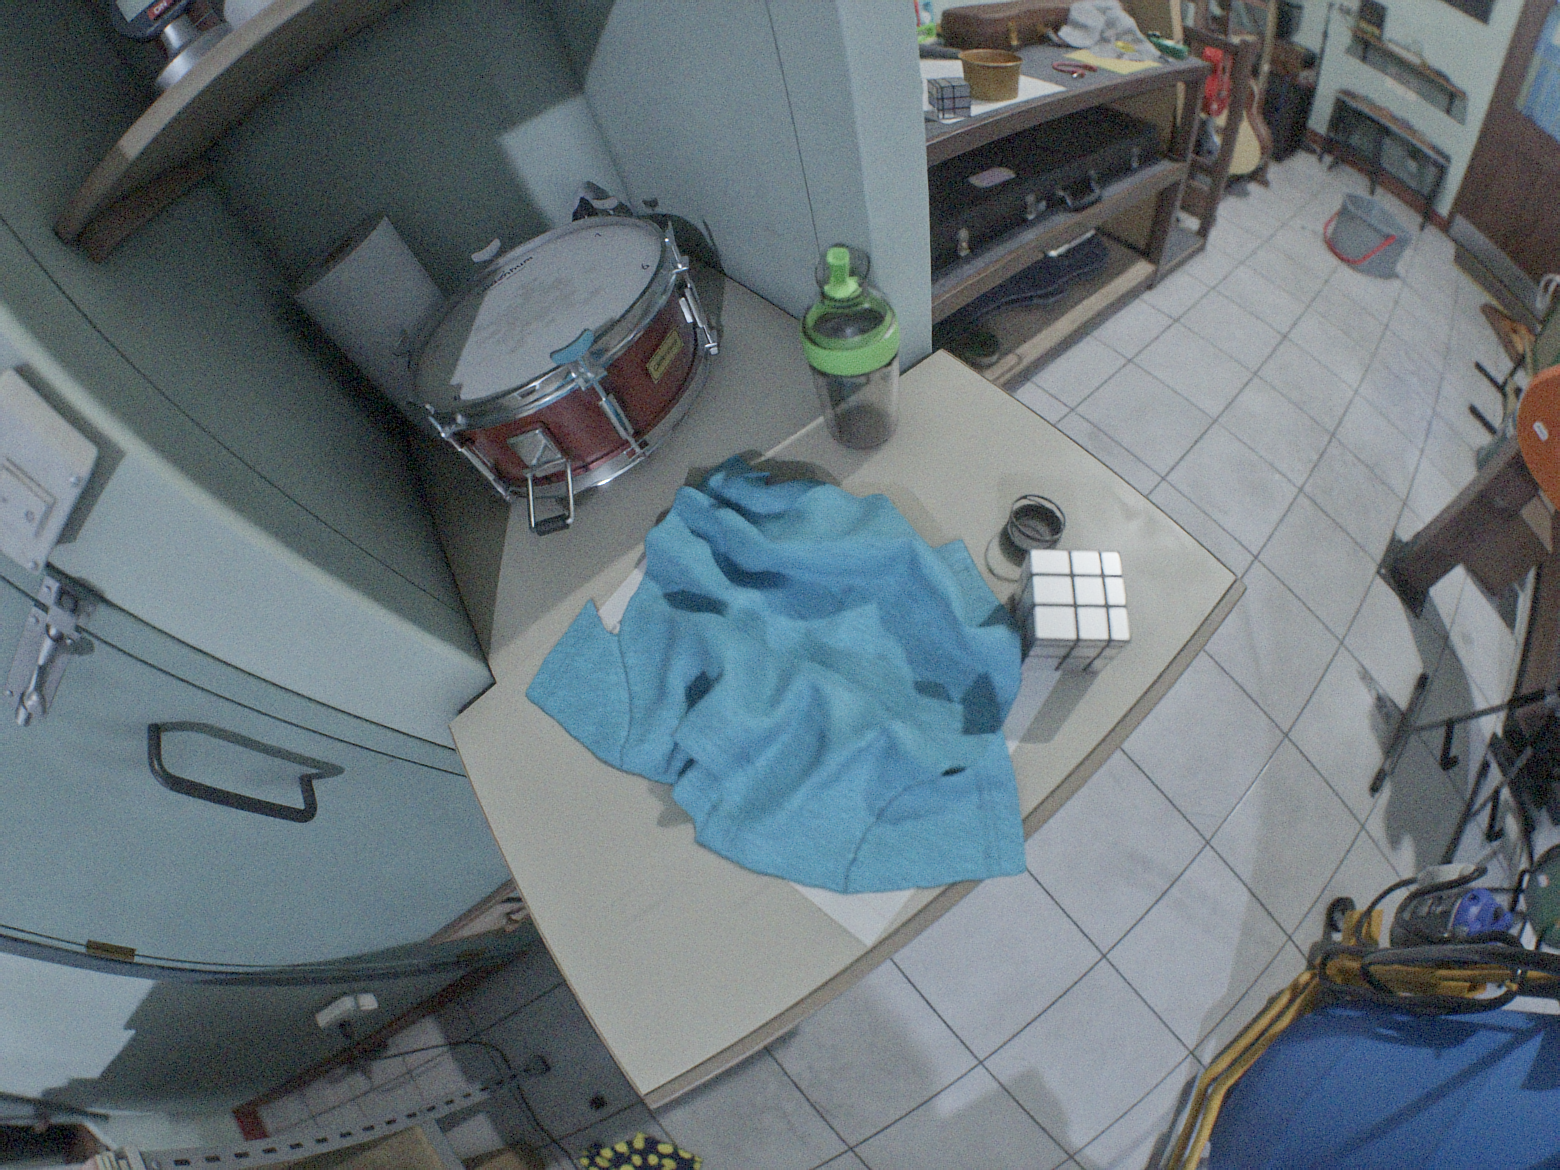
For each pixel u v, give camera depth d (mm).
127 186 127
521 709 400
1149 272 1434
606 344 387
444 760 445
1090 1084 728
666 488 463
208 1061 490
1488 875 571
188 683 229
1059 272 1411
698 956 302
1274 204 1682
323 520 309
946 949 913
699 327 490
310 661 293
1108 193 1069
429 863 548
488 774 381
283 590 252
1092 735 315
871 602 372
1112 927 860
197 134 180
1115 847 924
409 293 451
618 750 362
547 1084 892
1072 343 1477
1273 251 1540
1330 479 1126
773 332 526
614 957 309
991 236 1017
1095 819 957
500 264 500
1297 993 679
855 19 221
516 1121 851
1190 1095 655
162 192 188
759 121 344
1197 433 1269
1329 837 799
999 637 315
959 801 309
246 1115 773
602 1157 789
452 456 552
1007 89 706
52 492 106
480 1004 992
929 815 313
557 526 427
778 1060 869
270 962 454
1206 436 1260
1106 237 1591
